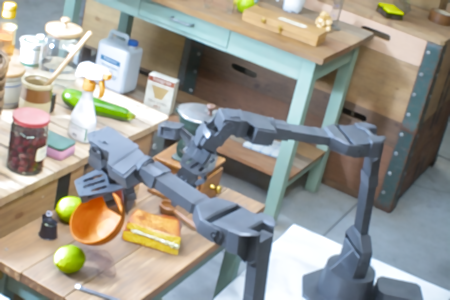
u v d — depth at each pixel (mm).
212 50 4313
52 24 2359
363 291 2056
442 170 4703
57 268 1751
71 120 2123
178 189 1512
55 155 2016
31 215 1958
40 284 1720
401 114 3937
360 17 3898
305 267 2213
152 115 2365
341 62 3735
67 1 3894
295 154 3917
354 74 3992
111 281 1781
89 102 2097
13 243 1823
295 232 2364
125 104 2392
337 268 2080
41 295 1769
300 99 3480
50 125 2176
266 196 3989
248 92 4284
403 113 3931
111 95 2427
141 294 1763
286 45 3404
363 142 1883
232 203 1513
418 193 4370
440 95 4145
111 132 1593
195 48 4352
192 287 3212
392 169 4029
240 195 2241
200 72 4382
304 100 3473
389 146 4009
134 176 1552
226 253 2250
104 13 4720
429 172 4639
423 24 3937
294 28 3473
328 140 1878
